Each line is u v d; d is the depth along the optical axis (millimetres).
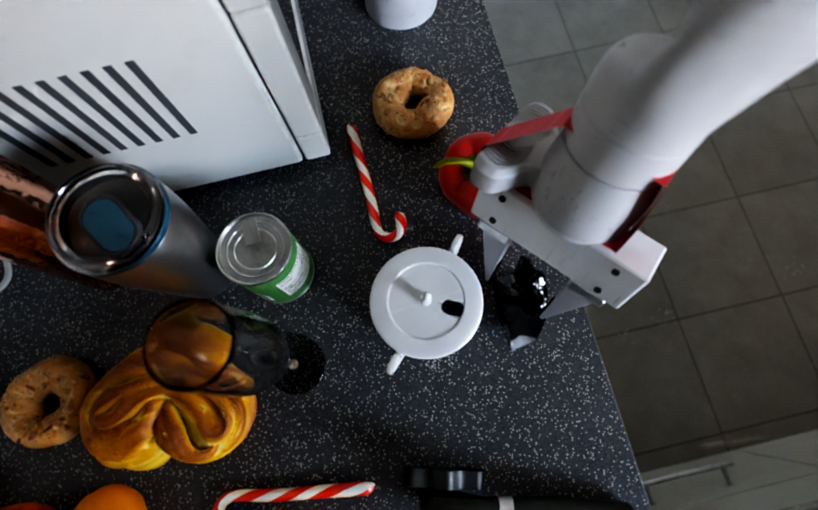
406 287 402
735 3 159
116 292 486
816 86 1563
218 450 415
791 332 1346
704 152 1508
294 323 472
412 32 565
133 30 303
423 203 504
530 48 1633
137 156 427
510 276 443
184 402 411
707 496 862
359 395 452
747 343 1341
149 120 386
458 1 576
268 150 469
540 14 1672
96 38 302
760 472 923
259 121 422
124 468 439
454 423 442
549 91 1584
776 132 1520
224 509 422
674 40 184
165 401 418
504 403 446
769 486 838
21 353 471
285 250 408
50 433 426
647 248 325
